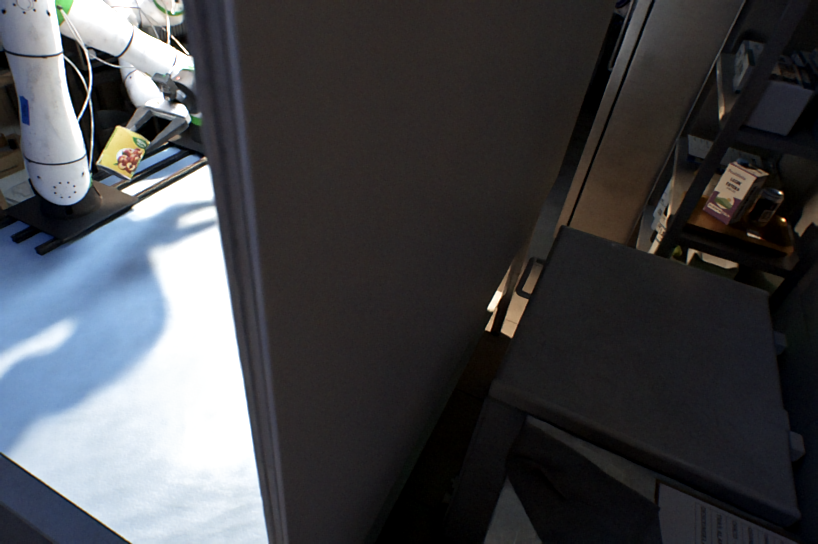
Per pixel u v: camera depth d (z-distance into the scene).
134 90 1.623
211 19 0.183
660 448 1.047
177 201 1.574
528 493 0.916
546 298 1.380
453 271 0.714
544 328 1.290
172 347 1.132
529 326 1.291
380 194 0.361
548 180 1.604
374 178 0.341
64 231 1.374
